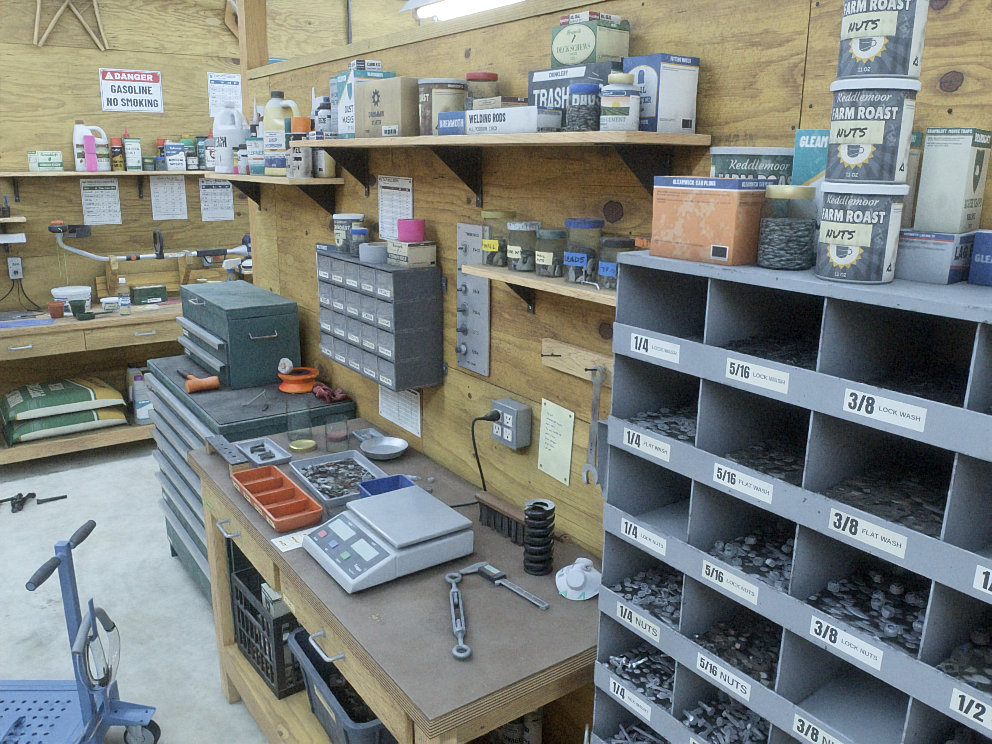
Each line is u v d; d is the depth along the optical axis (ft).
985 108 3.447
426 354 7.487
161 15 15.727
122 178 15.981
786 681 3.657
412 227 7.237
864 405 3.062
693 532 3.966
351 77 7.212
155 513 13.375
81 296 15.251
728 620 4.256
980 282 3.158
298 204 10.039
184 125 16.455
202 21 16.204
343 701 7.297
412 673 4.689
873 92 2.942
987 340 2.739
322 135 7.741
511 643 4.999
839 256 3.139
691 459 3.847
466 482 7.490
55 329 14.133
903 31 2.873
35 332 13.950
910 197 3.653
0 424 15.631
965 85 3.501
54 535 12.514
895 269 3.300
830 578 3.685
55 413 14.872
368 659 4.882
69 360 16.138
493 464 7.151
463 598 5.508
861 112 2.979
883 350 3.508
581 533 6.245
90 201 15.716
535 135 4.894
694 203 3.702
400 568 5.667
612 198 5.447
